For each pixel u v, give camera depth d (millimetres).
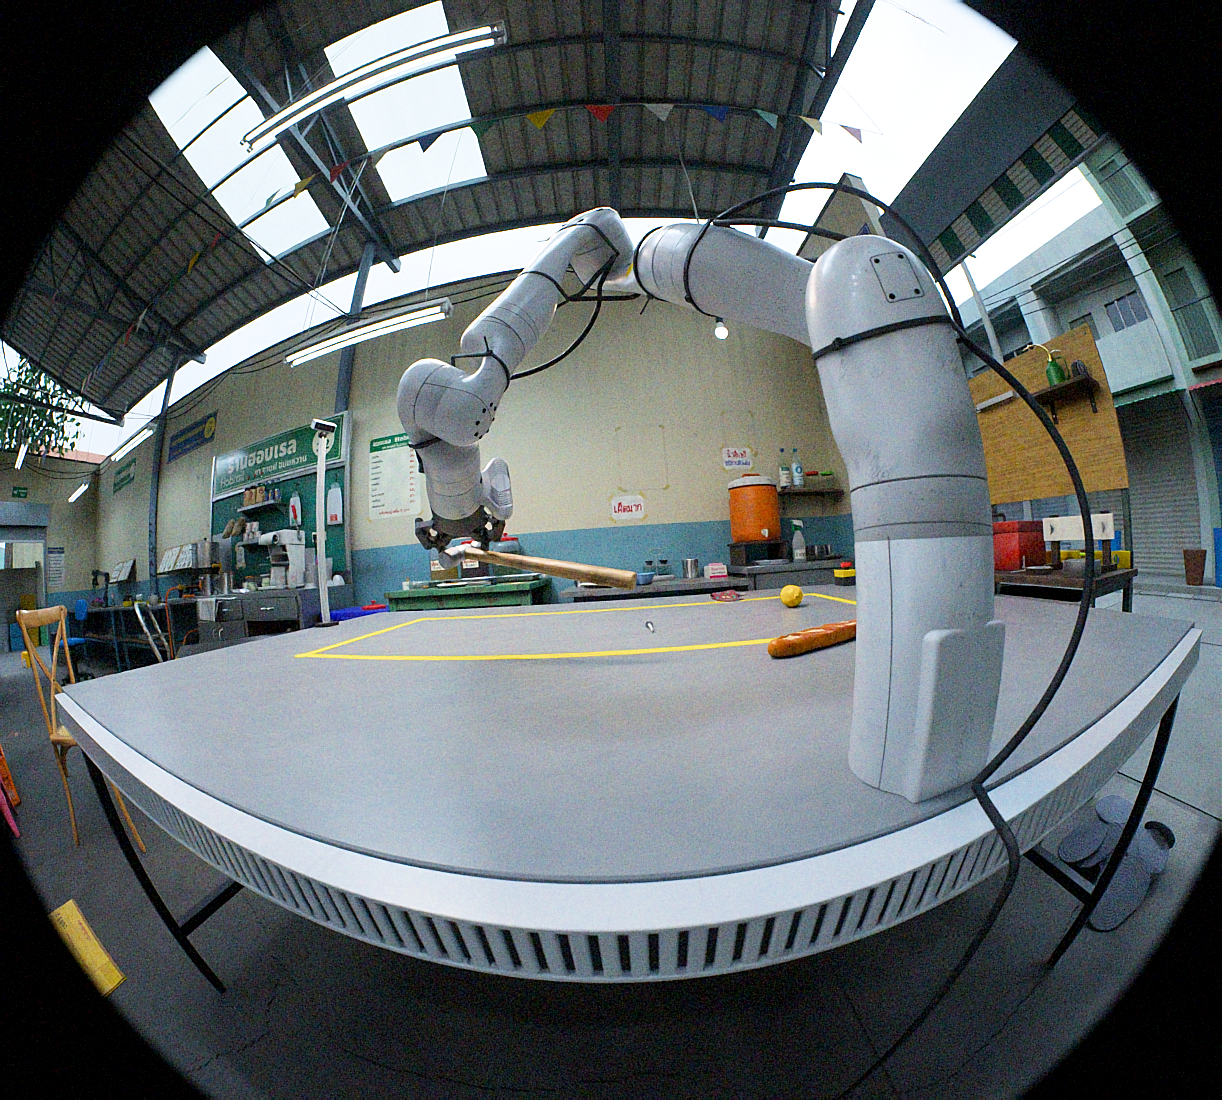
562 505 2741
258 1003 269
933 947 449
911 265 144
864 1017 353
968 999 252
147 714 247
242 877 134
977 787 137
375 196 2331
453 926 131
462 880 152
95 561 2806
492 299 2695
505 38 534
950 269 1095
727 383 2707
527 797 230
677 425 2719
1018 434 983
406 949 131
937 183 860
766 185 2608
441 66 1144
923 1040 220
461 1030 424
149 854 491
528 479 2738
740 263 271
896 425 173
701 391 2710
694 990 553
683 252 289
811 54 973
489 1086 290
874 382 179
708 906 133
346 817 186
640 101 1765
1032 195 419
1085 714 156
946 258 1089
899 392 168
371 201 2354
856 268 166
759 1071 306
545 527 2747
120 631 2828
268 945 466
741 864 154
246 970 344
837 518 2703
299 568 2462
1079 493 116
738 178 2593
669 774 251
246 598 2029
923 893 124
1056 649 298
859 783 199
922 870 121
